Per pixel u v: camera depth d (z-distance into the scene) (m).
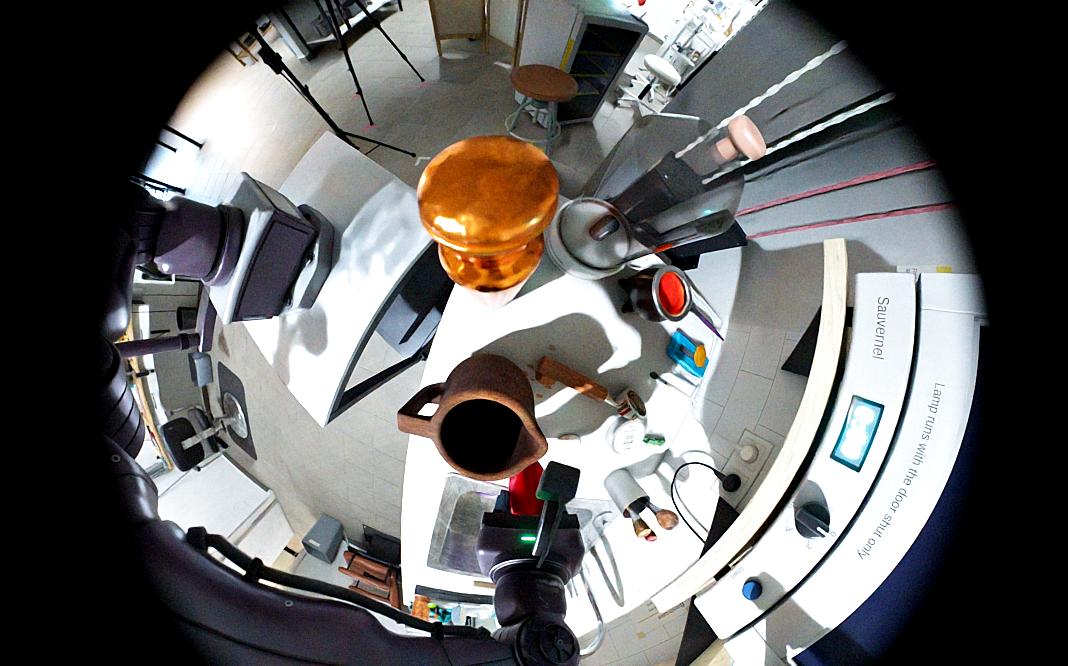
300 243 0.163
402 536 0.414
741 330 0.378
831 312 0.068
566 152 0.972
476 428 0.316
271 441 0.933
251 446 0.840
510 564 0.119
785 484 0.082
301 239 0.160
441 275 0.797
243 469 0.806
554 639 0.057
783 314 0.265
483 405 0.359
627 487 0.408
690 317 0.415
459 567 0.503
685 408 0.477
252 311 0.131
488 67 0.559
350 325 0.293
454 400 0.184
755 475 0.243
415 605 0.486
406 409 0.194
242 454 0.801
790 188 0.186
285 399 0.933
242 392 0.738
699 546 0.275
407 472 0.372
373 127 0.581
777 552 0.060
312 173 0.162
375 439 1.201
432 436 0.189
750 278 0.362
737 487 0.263
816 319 0.103
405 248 0.287
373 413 1.160
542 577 0.108
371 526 1.368
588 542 0.544
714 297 0.489
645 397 0.436
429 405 0.351
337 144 0.157
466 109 0.716
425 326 0.925
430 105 0.633
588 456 0.443
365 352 1.064
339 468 1.175
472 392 0.185
